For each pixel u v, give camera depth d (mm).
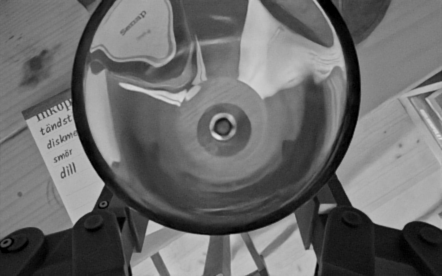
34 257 75
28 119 267
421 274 72
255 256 1005
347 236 77
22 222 272
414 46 263
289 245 1134
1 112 274
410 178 1124
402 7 264
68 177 265
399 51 264
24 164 272
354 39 159
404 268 77
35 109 266
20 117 273
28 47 274
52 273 79
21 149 273
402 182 1125
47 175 272
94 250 75
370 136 1131
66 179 265
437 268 69
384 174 1127
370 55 264
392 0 264
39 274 77
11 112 273
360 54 265
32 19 274
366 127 1132
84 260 73
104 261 73
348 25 160
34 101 273
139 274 1150
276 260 1135
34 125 266
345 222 80
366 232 78
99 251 75
